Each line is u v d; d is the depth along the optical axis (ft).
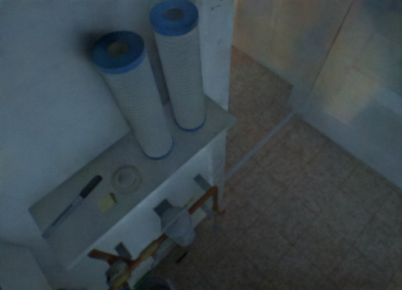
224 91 2.392
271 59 6.916
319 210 5.390
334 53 4.755
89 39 1.174
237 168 5.897
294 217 5.342
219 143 3.149
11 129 1.177
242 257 5.016
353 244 5.050
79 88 1.302
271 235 5.190
